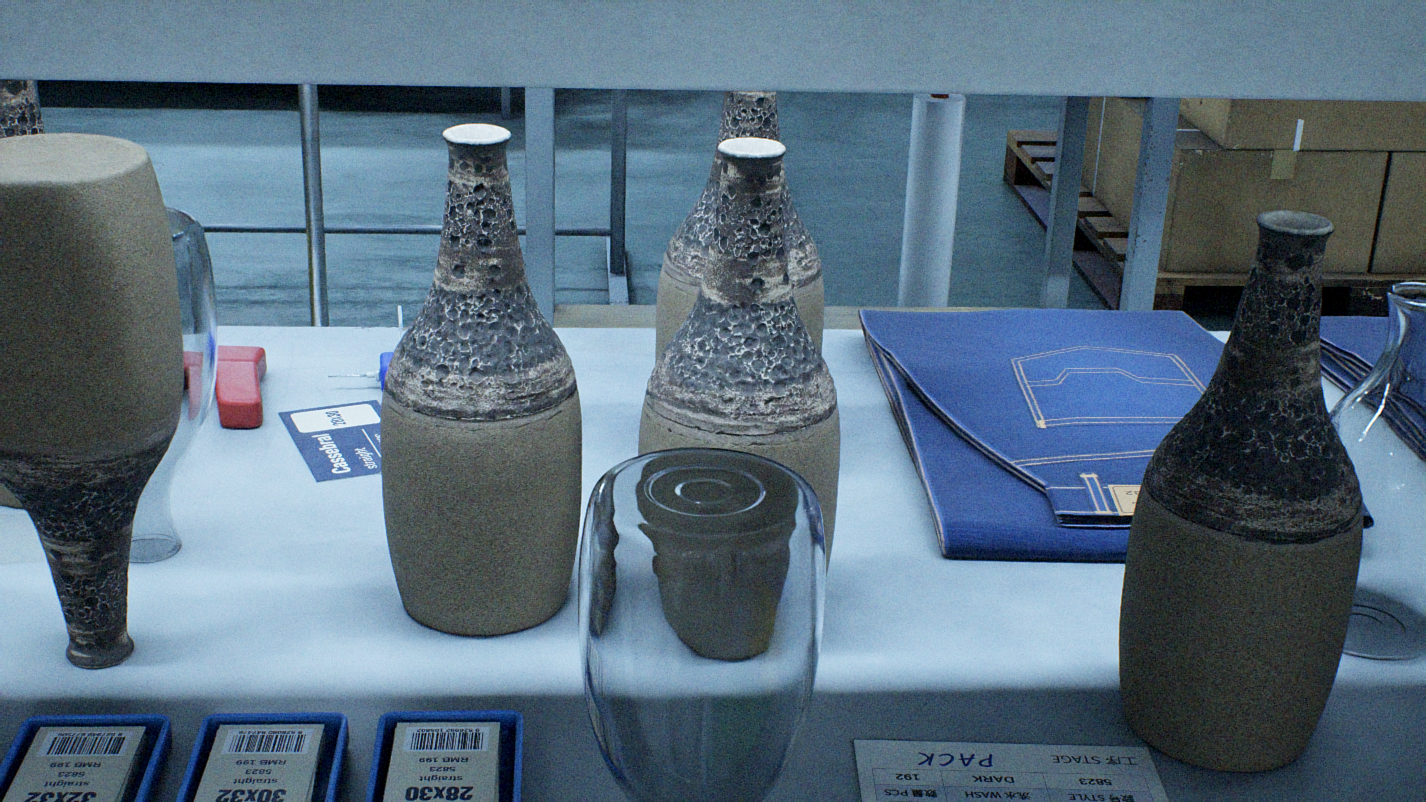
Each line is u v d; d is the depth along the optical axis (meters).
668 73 0.777
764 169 0.927
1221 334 1.489
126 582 0.959
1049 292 3.228
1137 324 1.410
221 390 1.256
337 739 0.901
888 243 4.335
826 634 1.019
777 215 0.941
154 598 1.031
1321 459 0.857
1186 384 1.301
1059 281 3.222
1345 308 3.807
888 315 1.423
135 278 0.864
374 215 4.405
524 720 0.928
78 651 0.959
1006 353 1.346
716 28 0.771
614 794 0.872
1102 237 4.028
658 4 0.765
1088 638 1.024
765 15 0.770
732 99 1.140
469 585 0.984
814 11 0.771
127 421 0.883
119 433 0.883
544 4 0.762
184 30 0.755
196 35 0.756
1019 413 1.243
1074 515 1.114
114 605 0.954
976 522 1.110
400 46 0.764
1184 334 1.394
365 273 4.010
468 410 0.947
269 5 0.754
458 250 0.947
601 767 0.892
